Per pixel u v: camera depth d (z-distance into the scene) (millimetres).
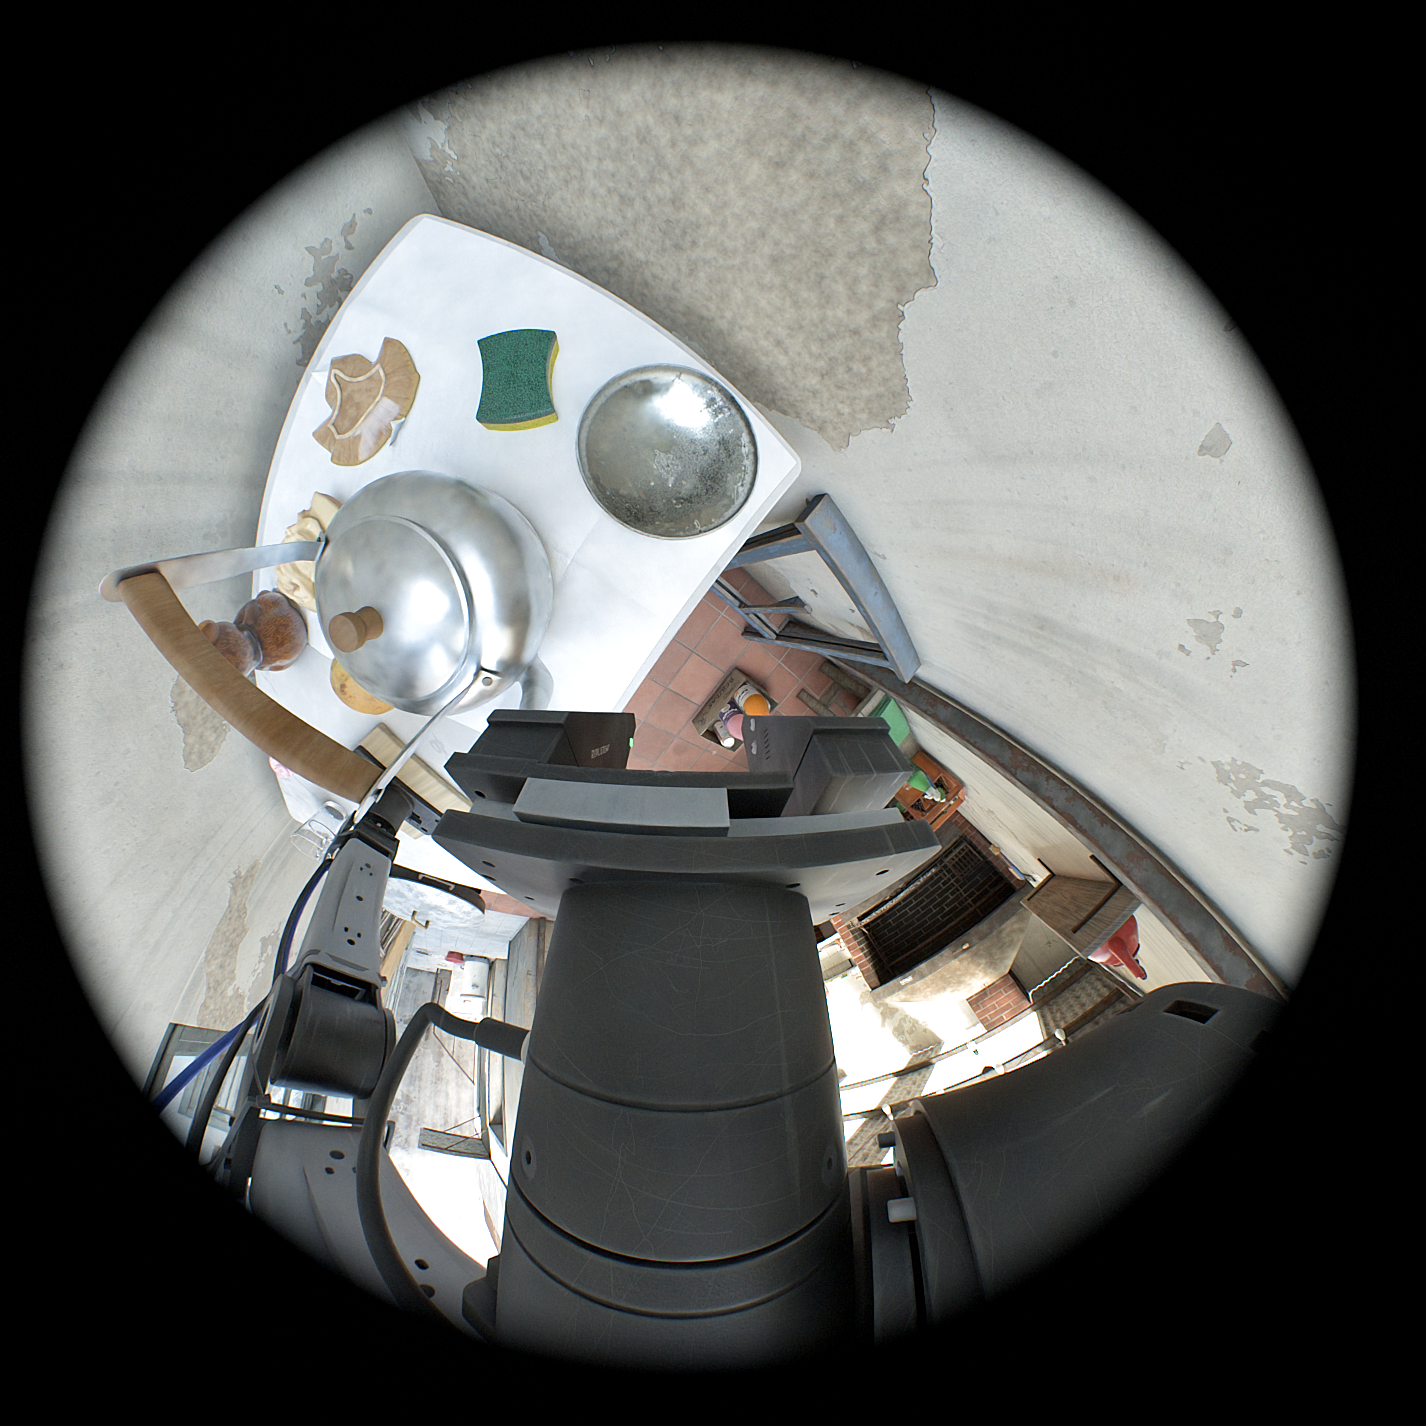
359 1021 51
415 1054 1613
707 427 198
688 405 181
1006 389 58
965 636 331
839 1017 2203
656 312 142
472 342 99
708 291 103
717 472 225
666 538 230
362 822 210
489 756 53
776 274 71
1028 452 80
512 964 2019
